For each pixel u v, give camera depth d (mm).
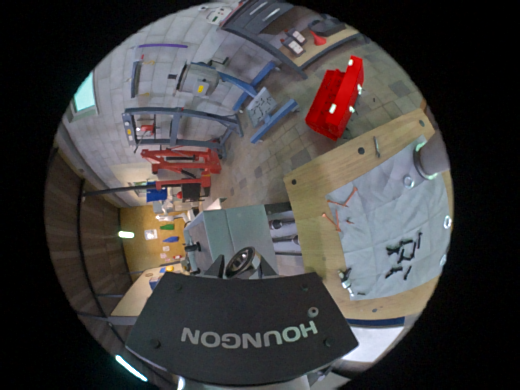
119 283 1927
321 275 232
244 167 1516
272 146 1095
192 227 576
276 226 901
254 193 1397
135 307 820
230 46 466
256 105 954
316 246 248
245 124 1403
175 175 2819
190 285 61
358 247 164
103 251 1611
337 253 204
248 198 1503
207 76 505
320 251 239
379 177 125
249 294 60
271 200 1189
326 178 219
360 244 161
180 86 492
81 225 793
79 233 697
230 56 599
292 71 673
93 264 949
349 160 172
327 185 220
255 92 936
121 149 1202
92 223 1335
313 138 746
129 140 929
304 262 275
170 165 1396
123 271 2568
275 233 1004
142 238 3842
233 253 209
